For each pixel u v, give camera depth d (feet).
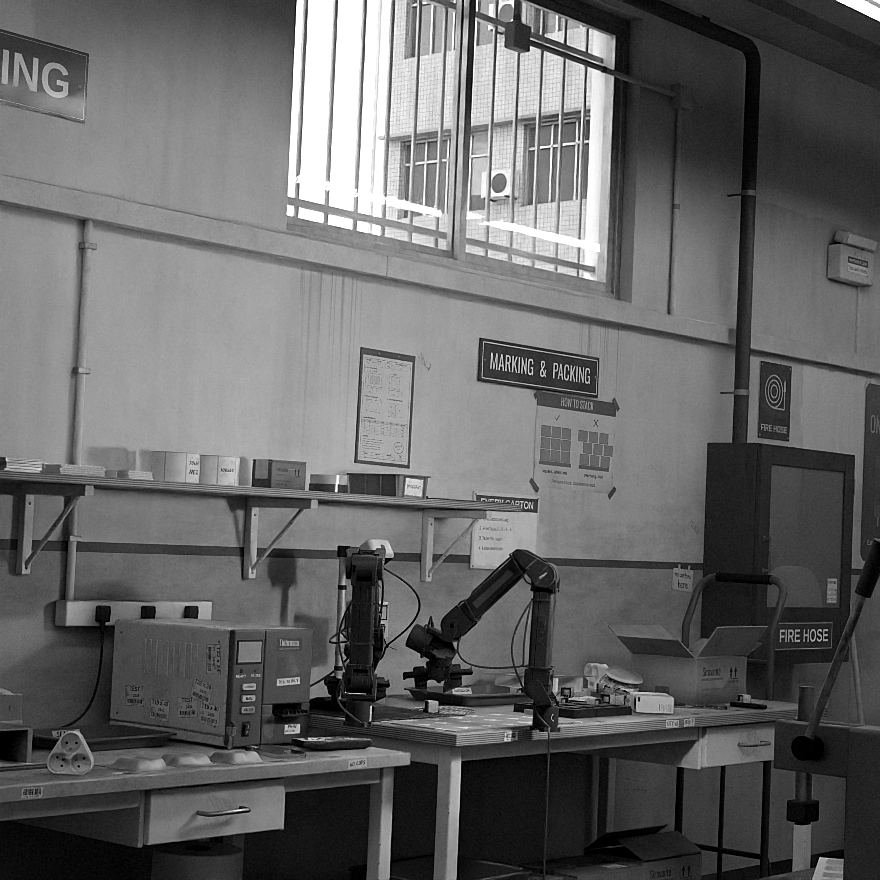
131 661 14.727
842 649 7.930
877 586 24.830
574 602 19.864
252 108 16.381
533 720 14.776
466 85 18.860
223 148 16.126
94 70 15.085
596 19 20.503
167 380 15.654
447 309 18.327
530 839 19.299
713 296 21.876
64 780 11.985
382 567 14.610
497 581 14.876
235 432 16.228
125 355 15.319
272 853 16.558
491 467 18.832
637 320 20.502
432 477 18.160
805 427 23.439
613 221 20.740
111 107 15.214
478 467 18.679
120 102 15.283
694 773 21.570
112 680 14.861
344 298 17.244
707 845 19.893
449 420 18.349
